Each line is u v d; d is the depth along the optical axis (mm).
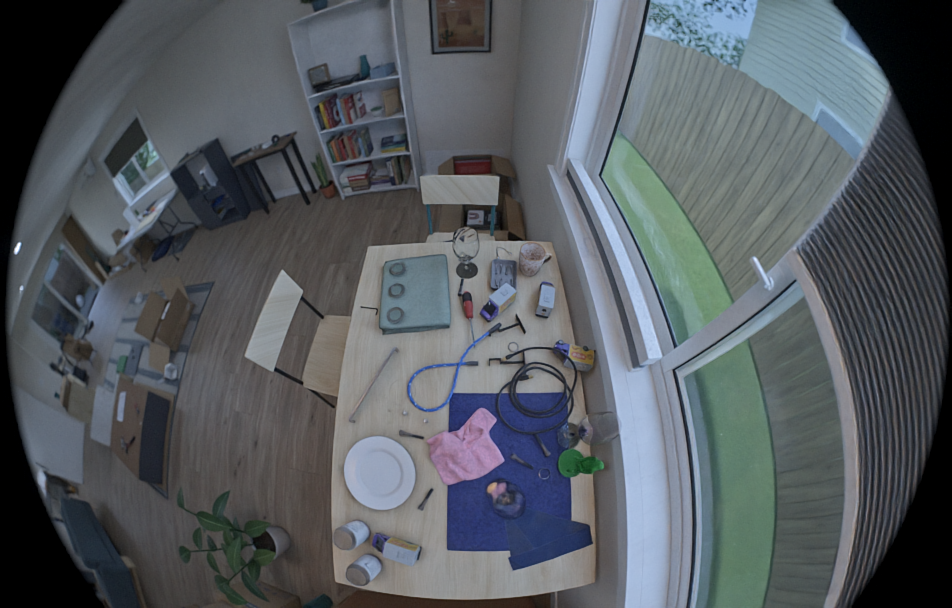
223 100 1263
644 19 368
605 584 509
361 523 547
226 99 1272
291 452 1276
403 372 791
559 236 1151
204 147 1491
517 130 1891
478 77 1681
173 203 1998
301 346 1618
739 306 345
